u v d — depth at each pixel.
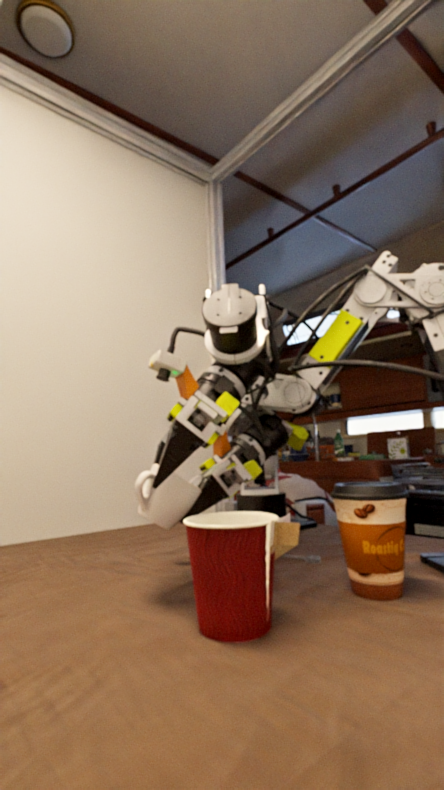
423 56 1.178
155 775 0.198
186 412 0.411
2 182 0.889
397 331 2.333
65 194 0.979
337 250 2.249
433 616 0.376
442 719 0.232
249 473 0.548
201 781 0.194
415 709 0.242
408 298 0.564
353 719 0.235
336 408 3.221
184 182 1.233
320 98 0.984
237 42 1.130
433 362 0.586
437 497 1.961
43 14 1.013
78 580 0.534
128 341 1.030
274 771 0.198
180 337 1.137
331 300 2.619
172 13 1.050
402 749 0.210
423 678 0.274
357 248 2.226
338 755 0.207
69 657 0.322
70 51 1.118
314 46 1.149
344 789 0.186
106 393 0.971
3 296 0.856
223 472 0.539
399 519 0.429
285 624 0.370
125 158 1.107
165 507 0.430
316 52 1.166
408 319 0.598
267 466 0.822
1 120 0.908
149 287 1.095
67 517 0.872
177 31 1.095
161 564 0.600
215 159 1.562
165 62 1.180
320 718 0.236
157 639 0.348
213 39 1.120
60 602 0.451
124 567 0.591
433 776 0.192
